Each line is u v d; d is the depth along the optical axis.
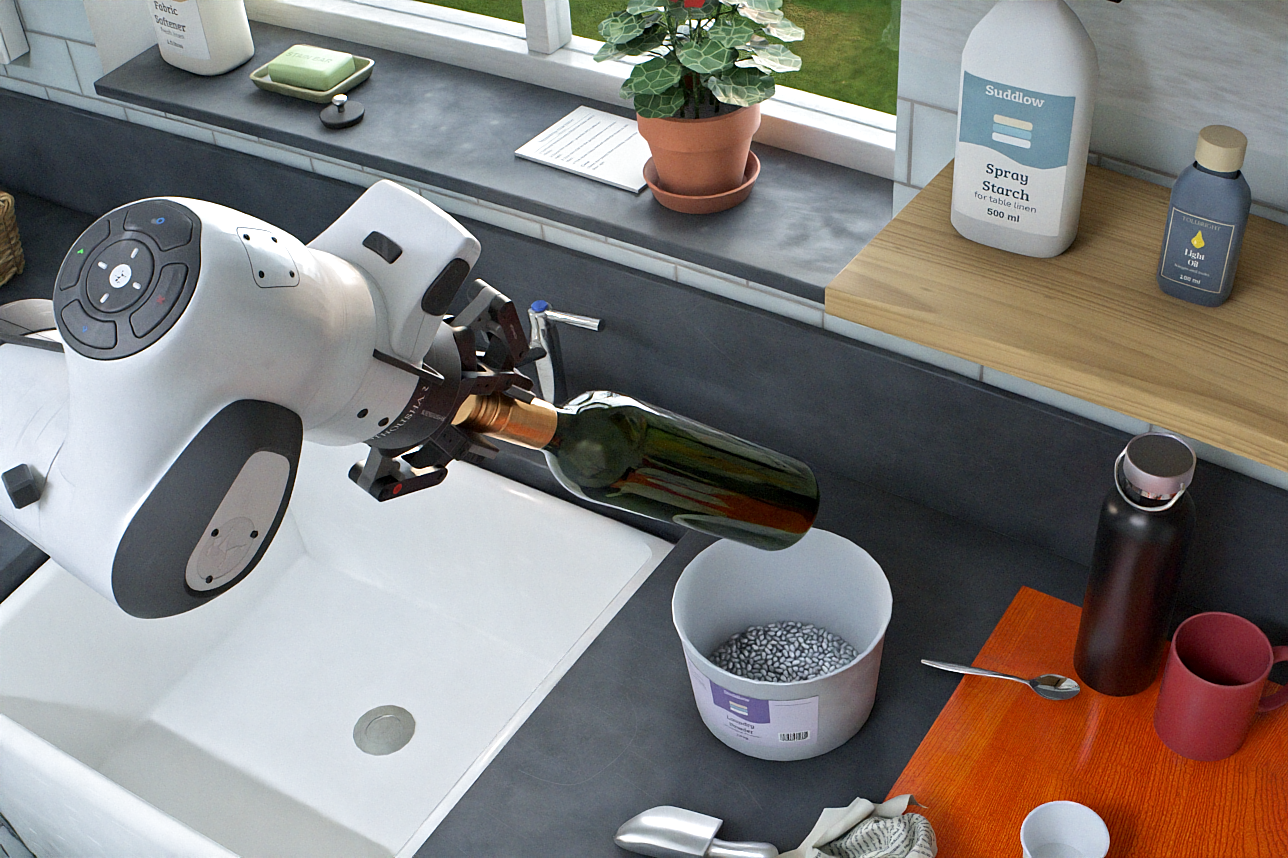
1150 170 1.061
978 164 0.951
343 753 1.523
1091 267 0.990
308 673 1.588
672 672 1.267
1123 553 1.145
